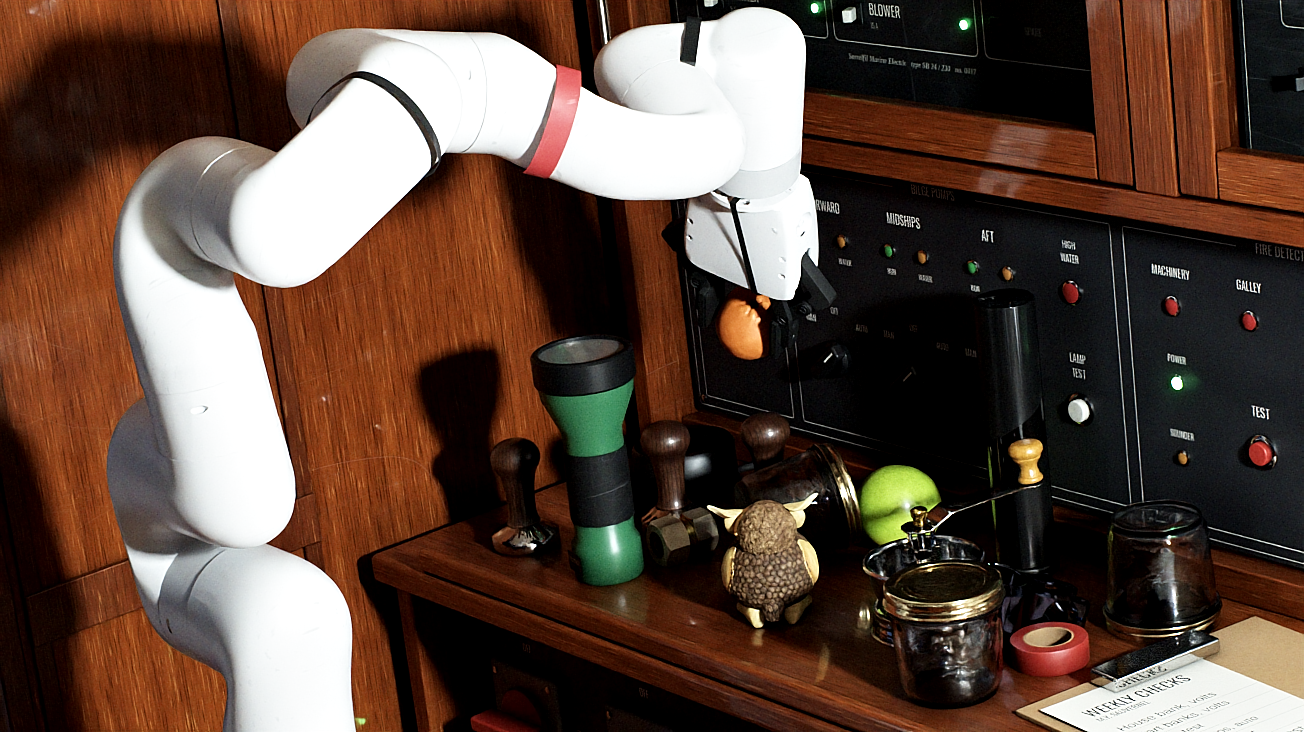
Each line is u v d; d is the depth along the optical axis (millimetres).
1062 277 2456
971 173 2433
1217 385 2357
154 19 2526
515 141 2220
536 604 2524
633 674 2439
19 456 2511
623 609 2519
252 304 2627
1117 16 2268
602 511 2555
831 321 2693
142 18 2519
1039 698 2261
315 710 2202
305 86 2139
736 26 2319
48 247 2498
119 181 2529
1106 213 2330
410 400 2745
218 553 2232
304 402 2675
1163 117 2258
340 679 2215
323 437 2693
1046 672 2294
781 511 2432
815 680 2339
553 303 2828
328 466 2701
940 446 2626
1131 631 2332
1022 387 2430
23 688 2542
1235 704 2200
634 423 2911
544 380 2520
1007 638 2330
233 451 2137
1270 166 2194
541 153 2215
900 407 2653
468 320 2771
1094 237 2416
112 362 2551
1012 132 2387
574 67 2801
